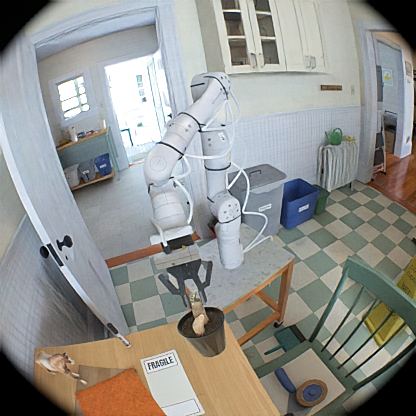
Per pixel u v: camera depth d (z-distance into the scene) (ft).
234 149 6.246
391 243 5.267
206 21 3.981
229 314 4.710
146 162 1.663
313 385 1.748
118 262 6.661
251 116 5.987
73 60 9.869
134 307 5.147
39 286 2.692
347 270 1.911
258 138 6.346
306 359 2.221
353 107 7.066
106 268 6.031
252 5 3.601
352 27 5.478
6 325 1.491
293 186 7.420
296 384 1.944
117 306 4.765
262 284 2.884
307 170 7.559
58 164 4.426
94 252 5.468
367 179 8.299
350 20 5.305
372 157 7.833
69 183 11.721
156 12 3.922
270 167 6.340
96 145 12.868
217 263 3.250
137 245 7.313
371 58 5.643
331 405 1.545
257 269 3.026
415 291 2.372
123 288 5.734
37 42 3.072
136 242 7.459
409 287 2.539
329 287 4.733
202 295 1.670
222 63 4.181
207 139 2.285
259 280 2.854
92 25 3.599
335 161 6.884
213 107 1.980
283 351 3.655
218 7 3.461
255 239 3.281
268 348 3.795
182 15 4.121
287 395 1.840
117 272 6.301
